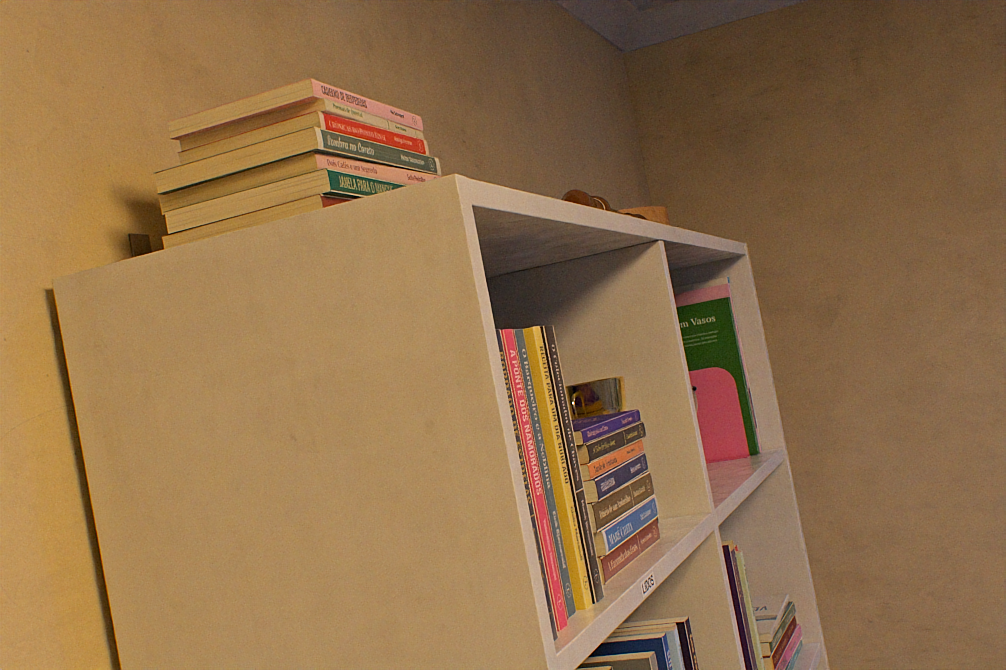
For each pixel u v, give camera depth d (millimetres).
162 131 1010
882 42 2513
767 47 2600
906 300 2517
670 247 1350
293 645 776
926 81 2485
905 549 2539
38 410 817
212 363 790
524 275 1281
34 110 868
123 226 939
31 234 842
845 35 2540
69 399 847
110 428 823
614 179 2431
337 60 1347
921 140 2493
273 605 781
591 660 1022
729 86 2633
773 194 2609
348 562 759
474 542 726
